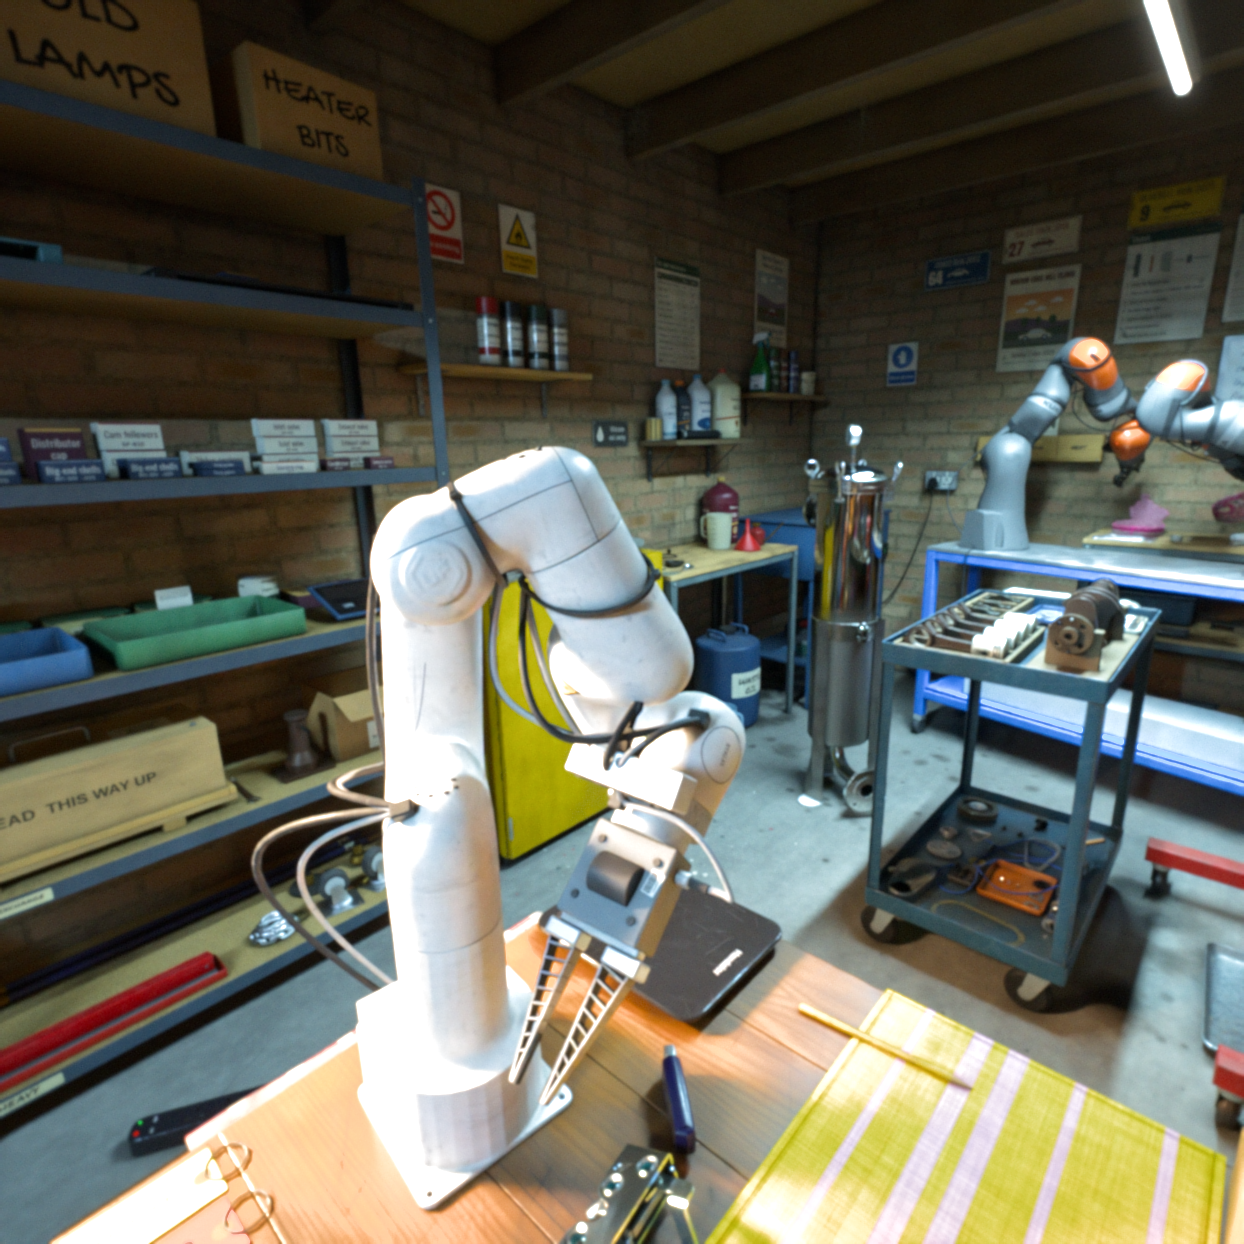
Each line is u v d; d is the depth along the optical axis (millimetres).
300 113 1470
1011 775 2730
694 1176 517
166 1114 1355
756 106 2303
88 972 1615
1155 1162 520
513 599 2010
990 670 1485
